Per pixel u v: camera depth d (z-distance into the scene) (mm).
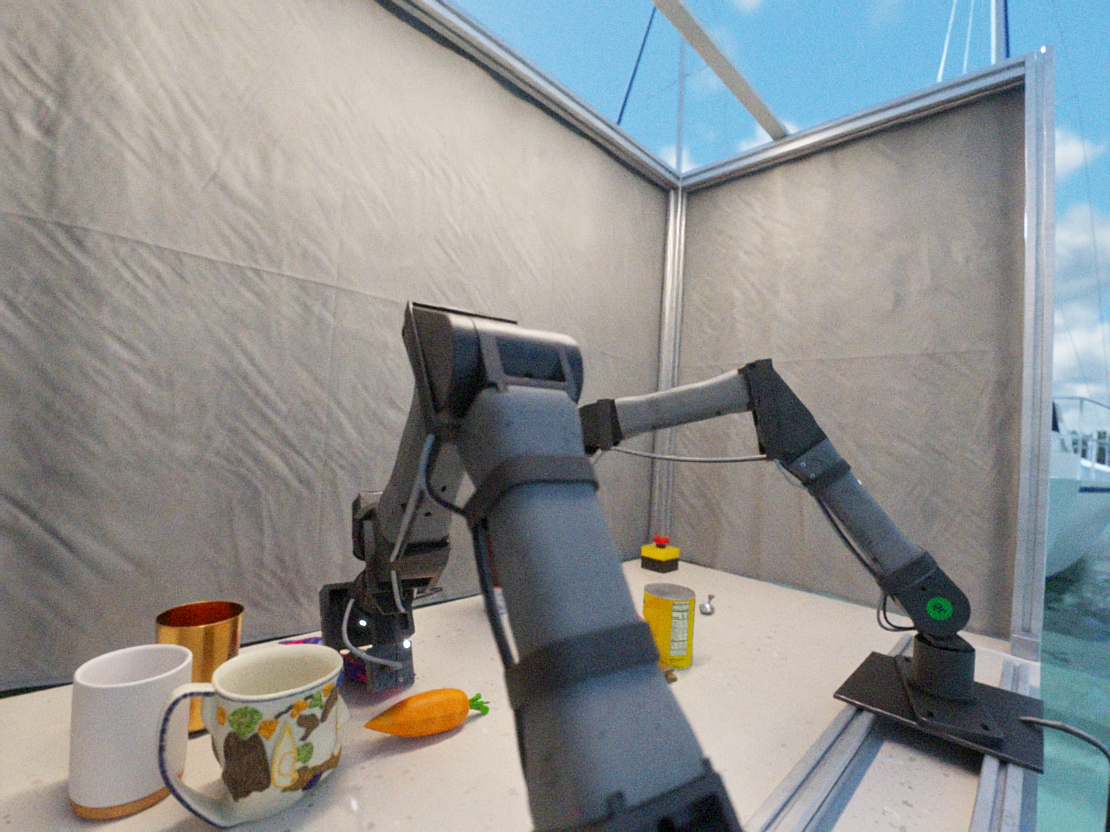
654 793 174
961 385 942
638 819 166
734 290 1282
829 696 643
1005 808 401
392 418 838
